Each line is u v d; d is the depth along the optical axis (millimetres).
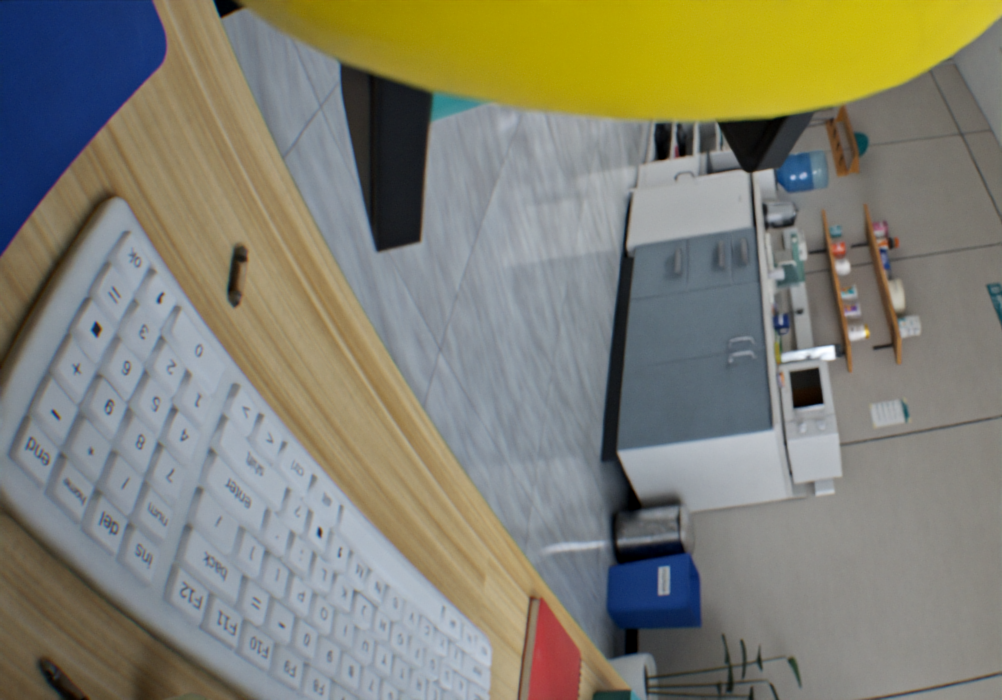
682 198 4619
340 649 327
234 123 316
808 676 3037
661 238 4355
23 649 133
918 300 4620
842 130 6090
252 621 260
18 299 163
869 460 3827
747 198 4549
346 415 405
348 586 344
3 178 154
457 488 545
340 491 367
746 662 2887
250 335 319
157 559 205
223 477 260
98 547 177
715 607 3313
